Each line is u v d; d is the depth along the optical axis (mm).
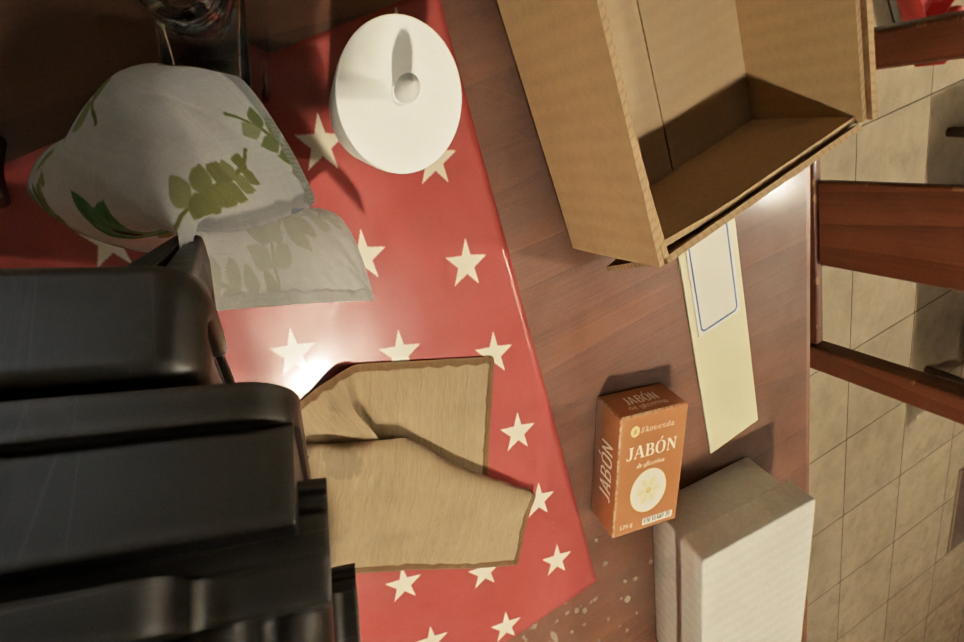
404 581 368
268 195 163
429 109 188
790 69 315
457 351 332
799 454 490
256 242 176
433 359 328
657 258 258
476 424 351
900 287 1678
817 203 613
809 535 410
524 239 328
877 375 617
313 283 204
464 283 321
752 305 414
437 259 311
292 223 206
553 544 408
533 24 254
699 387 418
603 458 383
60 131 231
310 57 258
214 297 147
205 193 139
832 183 587
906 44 466
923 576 2320
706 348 407
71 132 161
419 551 362
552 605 427
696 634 403
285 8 249
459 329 328
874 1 1318
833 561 1999
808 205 406
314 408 307
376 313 307
